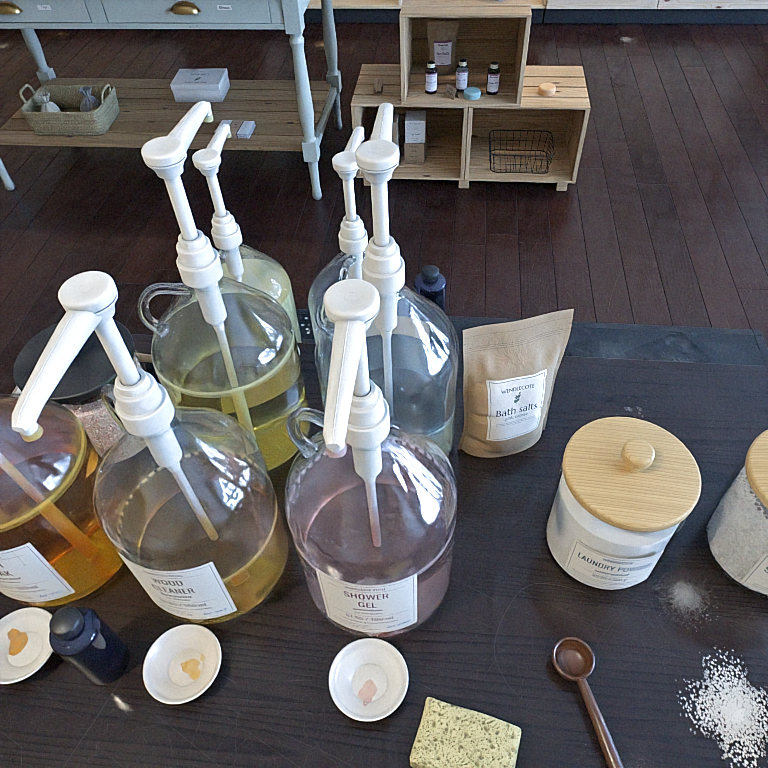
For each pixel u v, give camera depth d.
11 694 0.684
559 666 0.677
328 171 2.967
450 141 2.994
